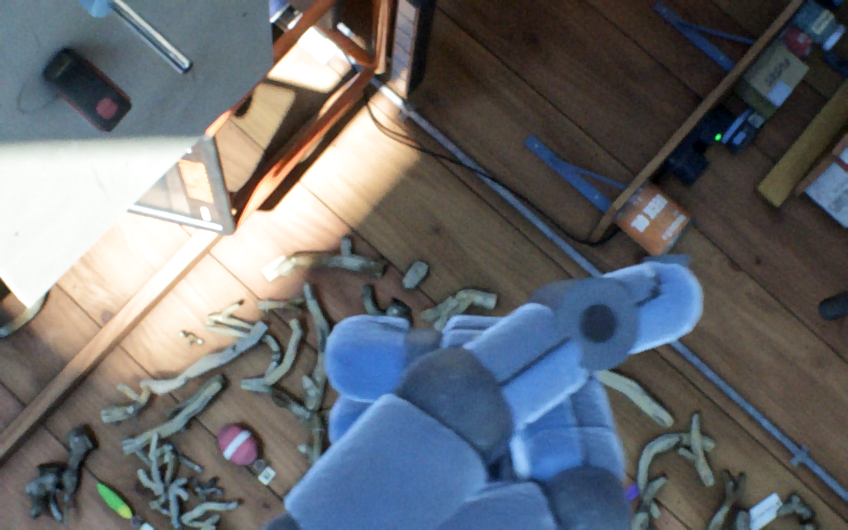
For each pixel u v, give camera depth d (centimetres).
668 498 264.2
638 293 24.7
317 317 264.8
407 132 281.3
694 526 263.0
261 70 152.0
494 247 275.8
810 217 282.3
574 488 23.4
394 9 226.6
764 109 280.5
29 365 262.9
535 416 24.3
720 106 276.6
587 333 24.2
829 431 269.9
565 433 24.4
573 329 24.1
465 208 277.7
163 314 267.6
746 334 274.3
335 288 271.4
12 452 256.5
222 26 133.1
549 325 24.1
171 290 269.1
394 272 273.1
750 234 280.3
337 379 27.5
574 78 287.1
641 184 253.8
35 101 110.8
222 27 133.3
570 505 23.2
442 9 289.5
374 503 22.3
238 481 259.7
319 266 269.5
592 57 288.8
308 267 269.1
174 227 272.6
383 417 23.3
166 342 266.2
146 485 251.9
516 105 284.5
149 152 141.6
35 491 249.1
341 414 28.3
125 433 260.7
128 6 80.5
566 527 23.2
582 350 24.2
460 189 278.7
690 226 279.8
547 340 24.0
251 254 272.1
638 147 283.8
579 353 24.1
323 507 22.5
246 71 148.2
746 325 274.8
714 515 263.8
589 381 25.7
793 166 283.0
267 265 271.7
